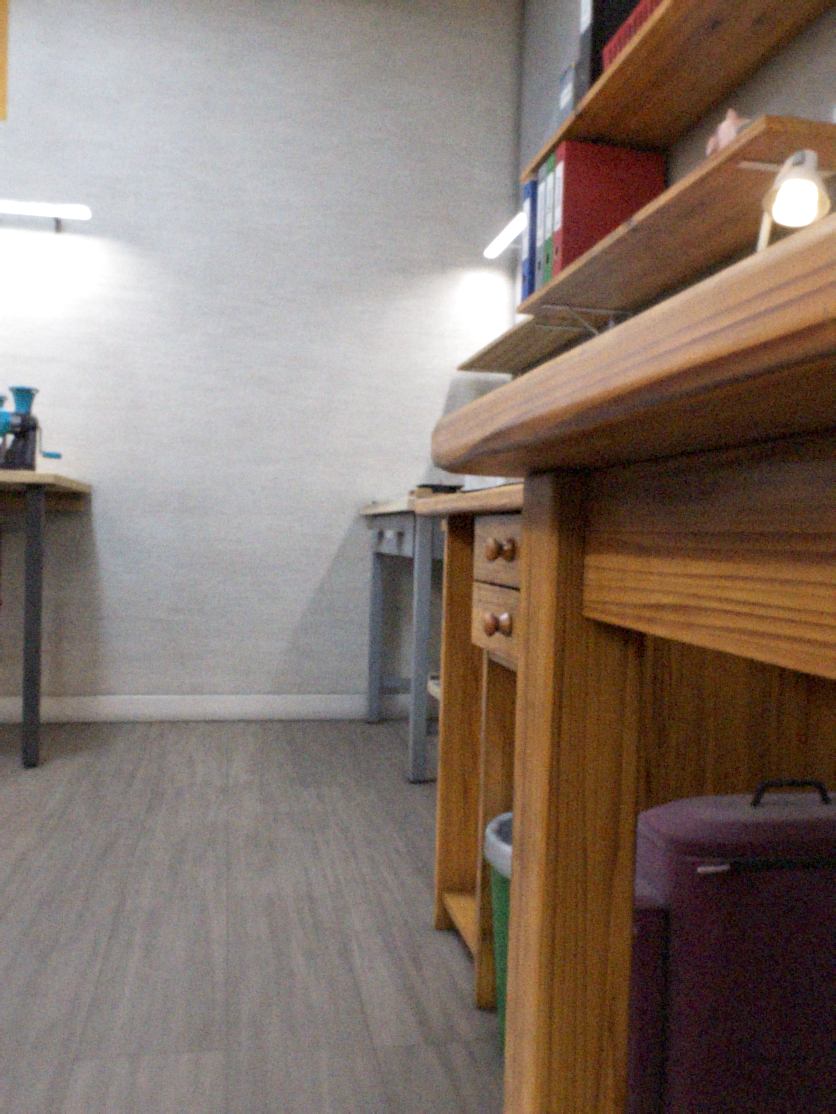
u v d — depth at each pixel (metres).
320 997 1.377
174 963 1.472
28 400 2.809
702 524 0.335
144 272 3.249
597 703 0.450
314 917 1.662
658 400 0.232
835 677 0.260
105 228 3.220
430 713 3.486
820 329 0.164
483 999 1.357
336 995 1.385
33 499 2.591
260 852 1.990
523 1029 0.467
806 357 0.173
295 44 3.324
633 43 1.816
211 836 2.084
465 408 0.413
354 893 1.778
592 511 0.436
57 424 3.210
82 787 2.443
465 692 1.618
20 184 3.162
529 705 0.469
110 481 3.250
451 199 3.452
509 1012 0.490
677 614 0.352
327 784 2.541
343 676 3.432
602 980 0.456
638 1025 0.839
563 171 2.205
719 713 1.037
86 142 3.199
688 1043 0.839
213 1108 1.106
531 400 0.317
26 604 2.597
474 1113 1.111
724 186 1.585
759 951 0.845
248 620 3.358
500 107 3.477
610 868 0.454
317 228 3.360
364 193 3.389
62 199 3.190
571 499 0.444
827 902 0.857
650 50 1.825
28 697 2.606
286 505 3.371
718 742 1.038
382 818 2.252
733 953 0.840
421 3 3.407
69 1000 1.348
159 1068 1.185
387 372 3.427
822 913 0.856
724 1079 0.842
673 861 0.846
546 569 0.449
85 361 3.221
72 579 3.236
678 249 1.933
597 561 0.429
